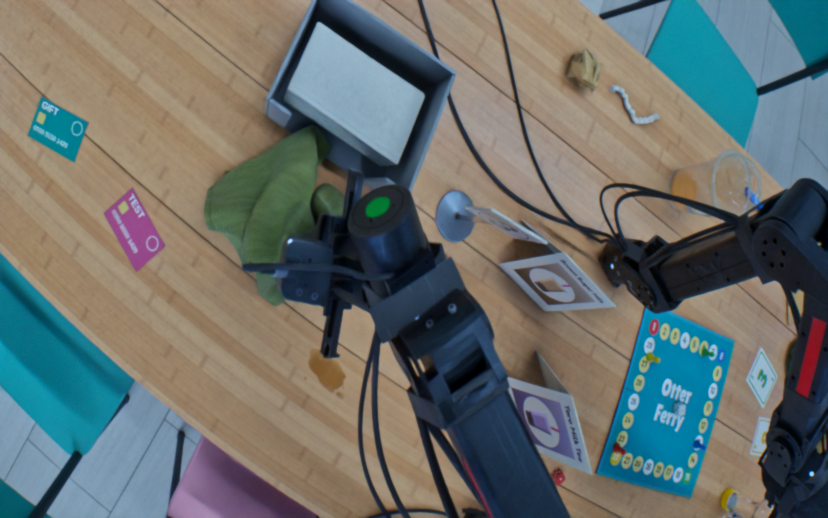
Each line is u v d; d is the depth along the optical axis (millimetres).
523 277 667
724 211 436
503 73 768
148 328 663
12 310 906
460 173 729
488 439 320
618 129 751
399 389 653
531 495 297
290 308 678
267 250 592
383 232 399
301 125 734
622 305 683
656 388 644
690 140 749
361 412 403
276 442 631
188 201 708
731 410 630
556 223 714
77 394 874
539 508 291
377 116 643
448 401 332
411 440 635
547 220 715
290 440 632
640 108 761
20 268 673
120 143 723
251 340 665
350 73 655
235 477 849
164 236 695
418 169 584
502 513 295
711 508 585
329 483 618
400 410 645
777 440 364
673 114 760
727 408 632
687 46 1089
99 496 1189
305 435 634
